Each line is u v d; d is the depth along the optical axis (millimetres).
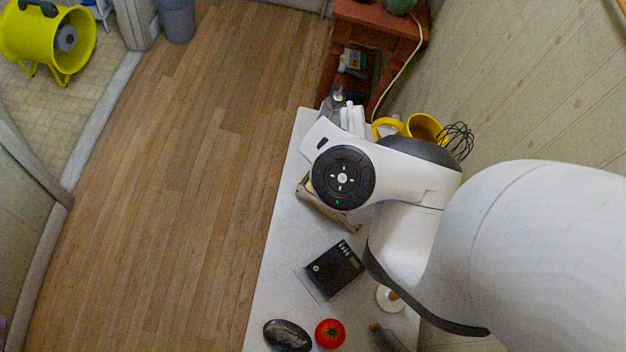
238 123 1794
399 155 401
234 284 1480
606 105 370
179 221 1545
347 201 382
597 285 105
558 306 118
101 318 1319
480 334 253
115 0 1566
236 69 1932
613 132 354
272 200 1661
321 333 660
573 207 132
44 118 1618
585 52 416
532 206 152
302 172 836
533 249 139
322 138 528
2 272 1057
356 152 376
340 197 384
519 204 161
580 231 122
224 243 1543
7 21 1395
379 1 1153
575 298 112
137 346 1306
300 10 2219
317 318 711
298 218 790
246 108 1838
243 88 1887
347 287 747
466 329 251
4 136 948
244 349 662
